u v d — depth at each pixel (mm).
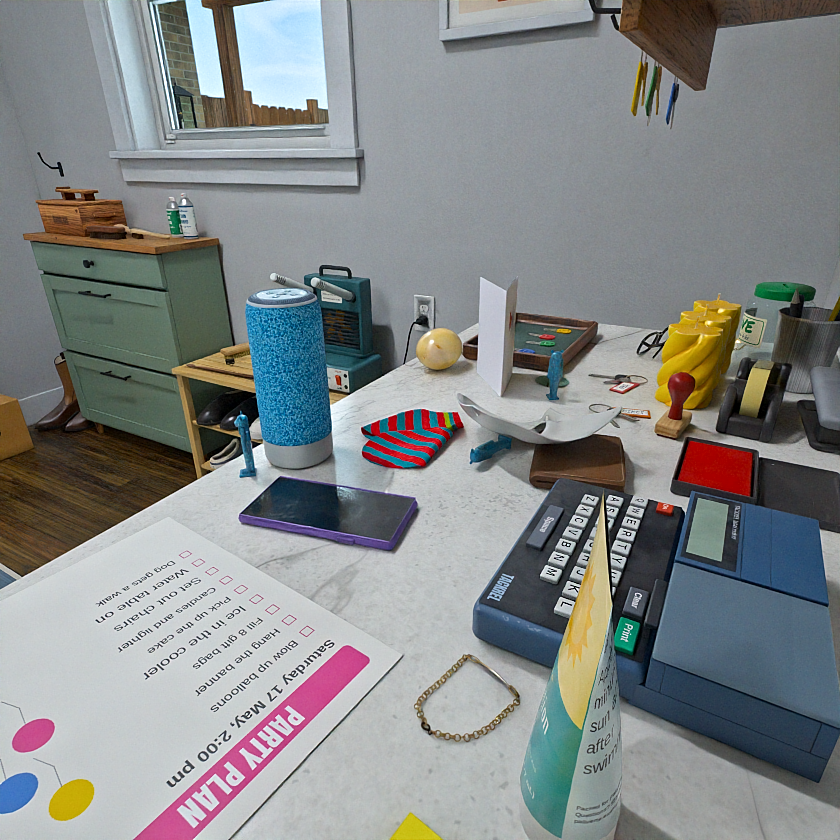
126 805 294
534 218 1640
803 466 592
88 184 2543
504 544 488
